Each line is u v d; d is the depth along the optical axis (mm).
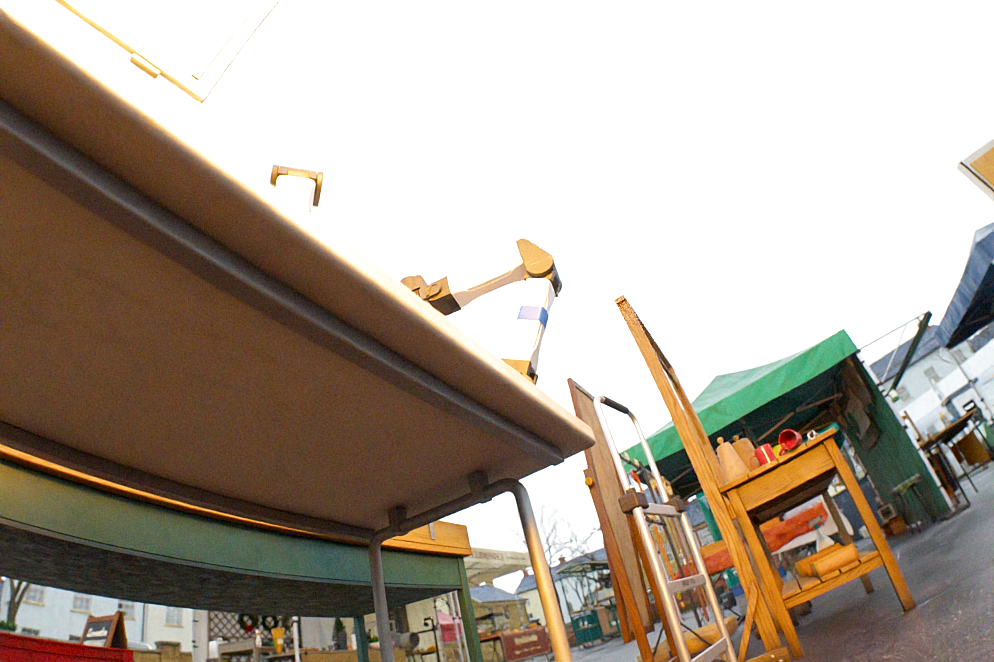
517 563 8772
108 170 266
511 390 608
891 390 3662
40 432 475
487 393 600
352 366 500
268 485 699
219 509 690
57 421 465
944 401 8459
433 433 657
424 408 598
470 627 1628
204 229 327
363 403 562
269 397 514
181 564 930
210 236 334
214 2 482
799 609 2272
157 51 417
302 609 1605
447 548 1738
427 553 1680
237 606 1425
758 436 6658
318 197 746
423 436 659
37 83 204
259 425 556
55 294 330
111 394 450
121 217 274
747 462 1933
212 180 299
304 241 362
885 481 4801
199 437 553
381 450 669
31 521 687
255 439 581
